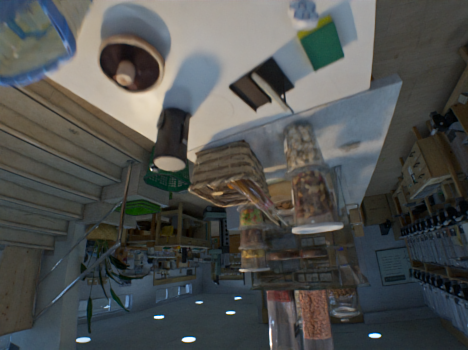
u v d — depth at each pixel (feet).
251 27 0.965
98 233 6.911
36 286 6.364
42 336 5.741
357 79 1.283
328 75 1.259
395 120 5.917
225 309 20.381
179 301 24.892
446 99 4.912
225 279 31.172
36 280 6.447
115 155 6.181
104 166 6.289
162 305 22.384
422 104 5.170
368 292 13.279
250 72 1.220
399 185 10.907
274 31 0.987
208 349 10.615
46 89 3.933
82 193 6.200
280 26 0.961
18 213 5.524
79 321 13.457
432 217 6.363
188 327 14.655
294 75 1.262
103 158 6.299
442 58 3.710
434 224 6.253
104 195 6.897
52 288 6.346
